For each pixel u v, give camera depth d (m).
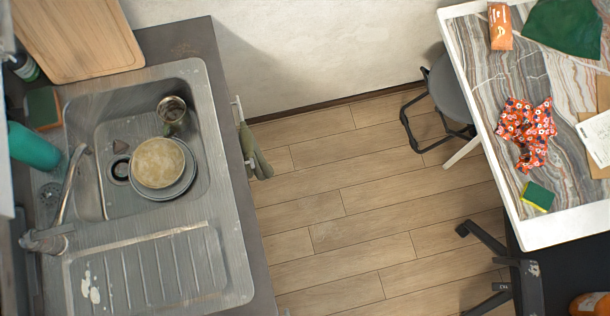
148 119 1.434
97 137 1.413
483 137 1.459
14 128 1.042
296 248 2.073
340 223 2.110
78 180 1.249
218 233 1.194
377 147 2.215
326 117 2.247
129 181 1.378
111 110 1.380
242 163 1.241
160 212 1.196
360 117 2.253
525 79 1.516
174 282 1.159
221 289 1.158
